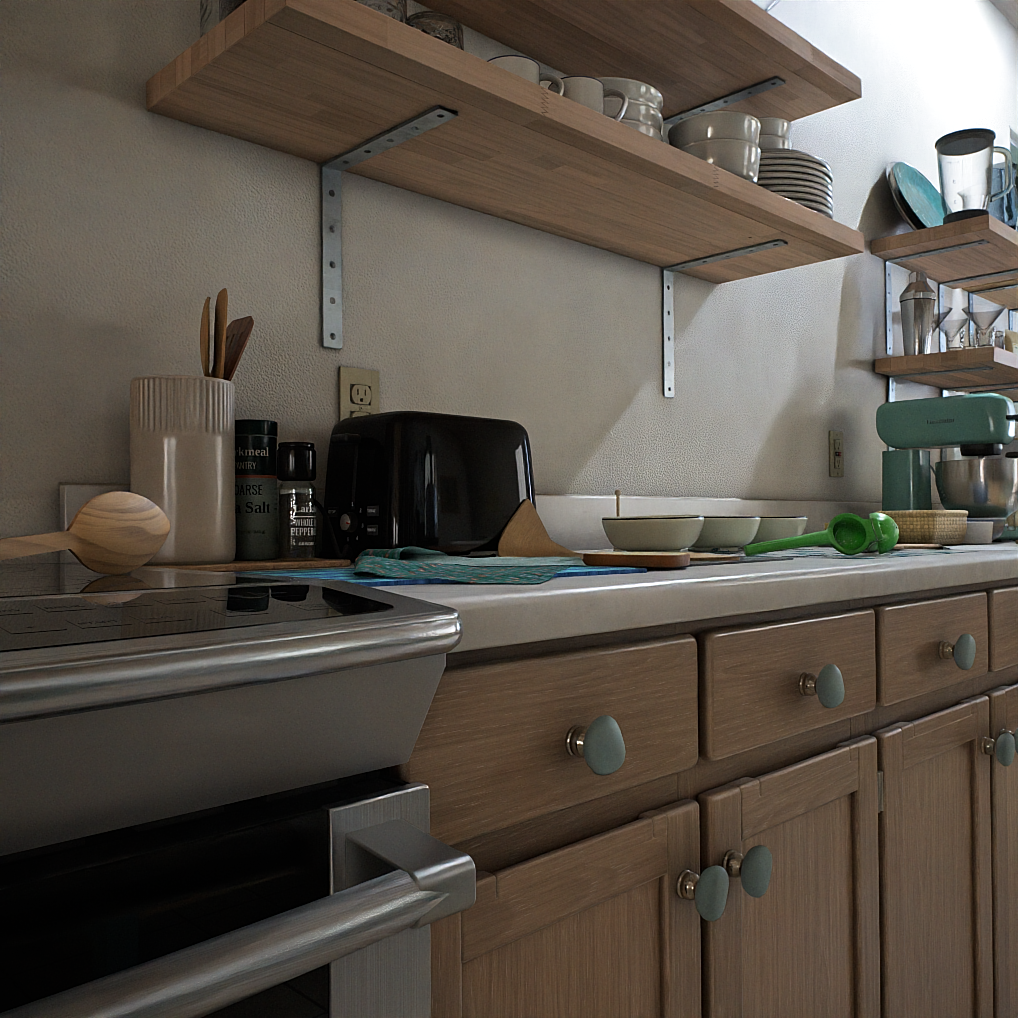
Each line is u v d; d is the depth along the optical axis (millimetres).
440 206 1491
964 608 1344
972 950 1369
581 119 1233
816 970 1051
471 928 685
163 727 467
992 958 1402
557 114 1201
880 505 2517
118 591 583
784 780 994
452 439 1228
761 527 1682
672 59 1648
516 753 719
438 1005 662
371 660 526
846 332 2443
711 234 1678
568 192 1460
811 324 2316
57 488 1083
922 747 1238
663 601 818
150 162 1165
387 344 1414
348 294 1367
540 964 746
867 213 2538
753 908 963
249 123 1200
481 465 1261
